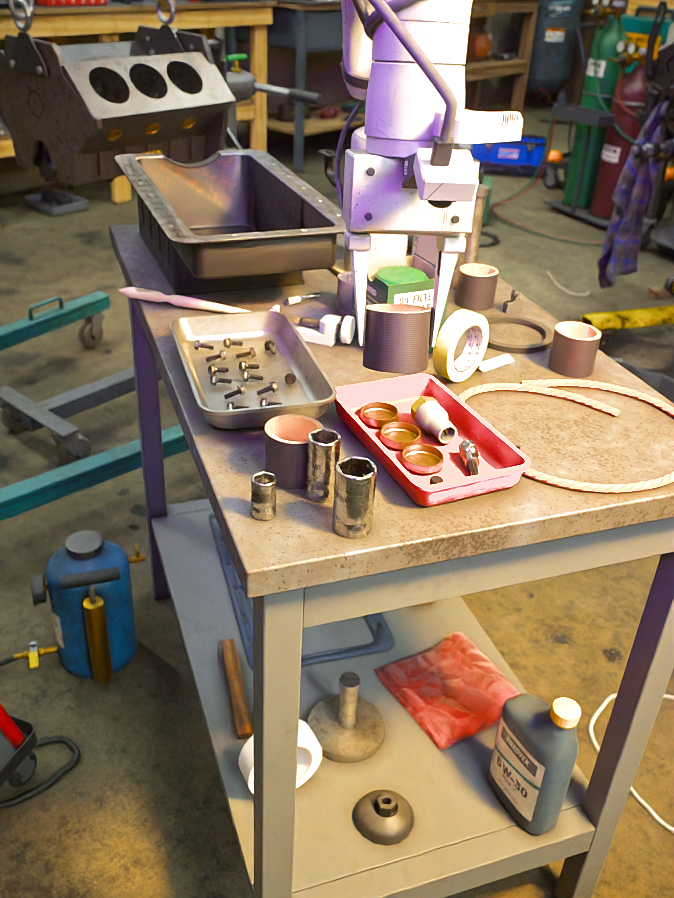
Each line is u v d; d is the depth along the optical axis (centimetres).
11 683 161.6
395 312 69.7
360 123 533.3
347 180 66.6
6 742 138.2
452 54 61.0
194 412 91.5
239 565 71.8
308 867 109.5
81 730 153.0
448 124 51.8
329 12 475.2
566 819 117.3
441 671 138.9
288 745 85.5
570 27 678.7
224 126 213.9
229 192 143.9
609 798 113.1
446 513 77.8
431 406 88.2
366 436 84.8
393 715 131.4
